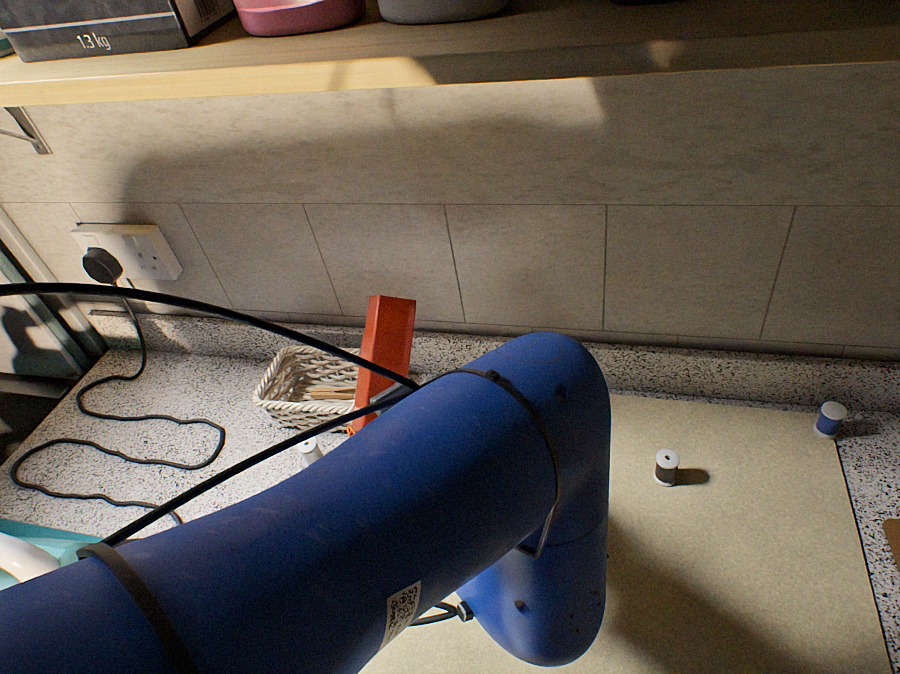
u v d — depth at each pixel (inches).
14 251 38.47
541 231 28.77
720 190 25.23
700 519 27.61
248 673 7.63
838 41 13.87
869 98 21.53
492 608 15.51
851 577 24.83
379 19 19.72
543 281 30.86
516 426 12.14
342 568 9.13
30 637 6.76
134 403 38.92
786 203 24.95
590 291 30.58
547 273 30.44
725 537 26.82
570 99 24.09
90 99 20.03
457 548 10.65
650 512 28.21
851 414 30.79
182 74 18.55
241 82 18.26
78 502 33.56
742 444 30.23
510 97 24.61
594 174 26.09
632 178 25.80
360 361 13.72
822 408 29.11
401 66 16.73
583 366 14.32
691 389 32.71
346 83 17.47
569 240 28.75
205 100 28.15
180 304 11.35
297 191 30.59
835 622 23.68
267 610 8.14
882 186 23.55
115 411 38.62
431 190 28.64
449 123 26.04
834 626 23.58
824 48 14.03
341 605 8.91
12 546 25.64
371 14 20.34
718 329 30.33
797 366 29.87
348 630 8.95
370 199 29.85
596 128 24.66
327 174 29.42
